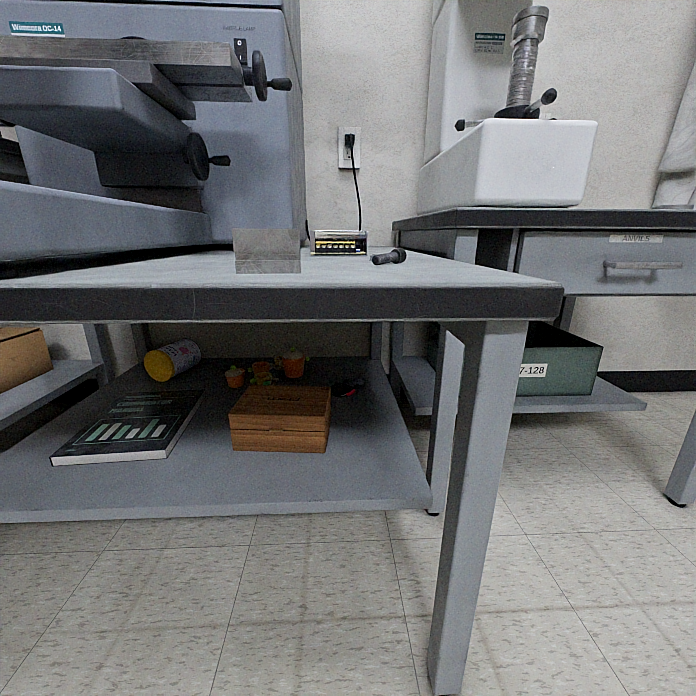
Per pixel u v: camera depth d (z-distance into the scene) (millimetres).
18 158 875
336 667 509
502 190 632
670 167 1068
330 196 1115
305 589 621
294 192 731
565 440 1078
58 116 415
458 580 396
